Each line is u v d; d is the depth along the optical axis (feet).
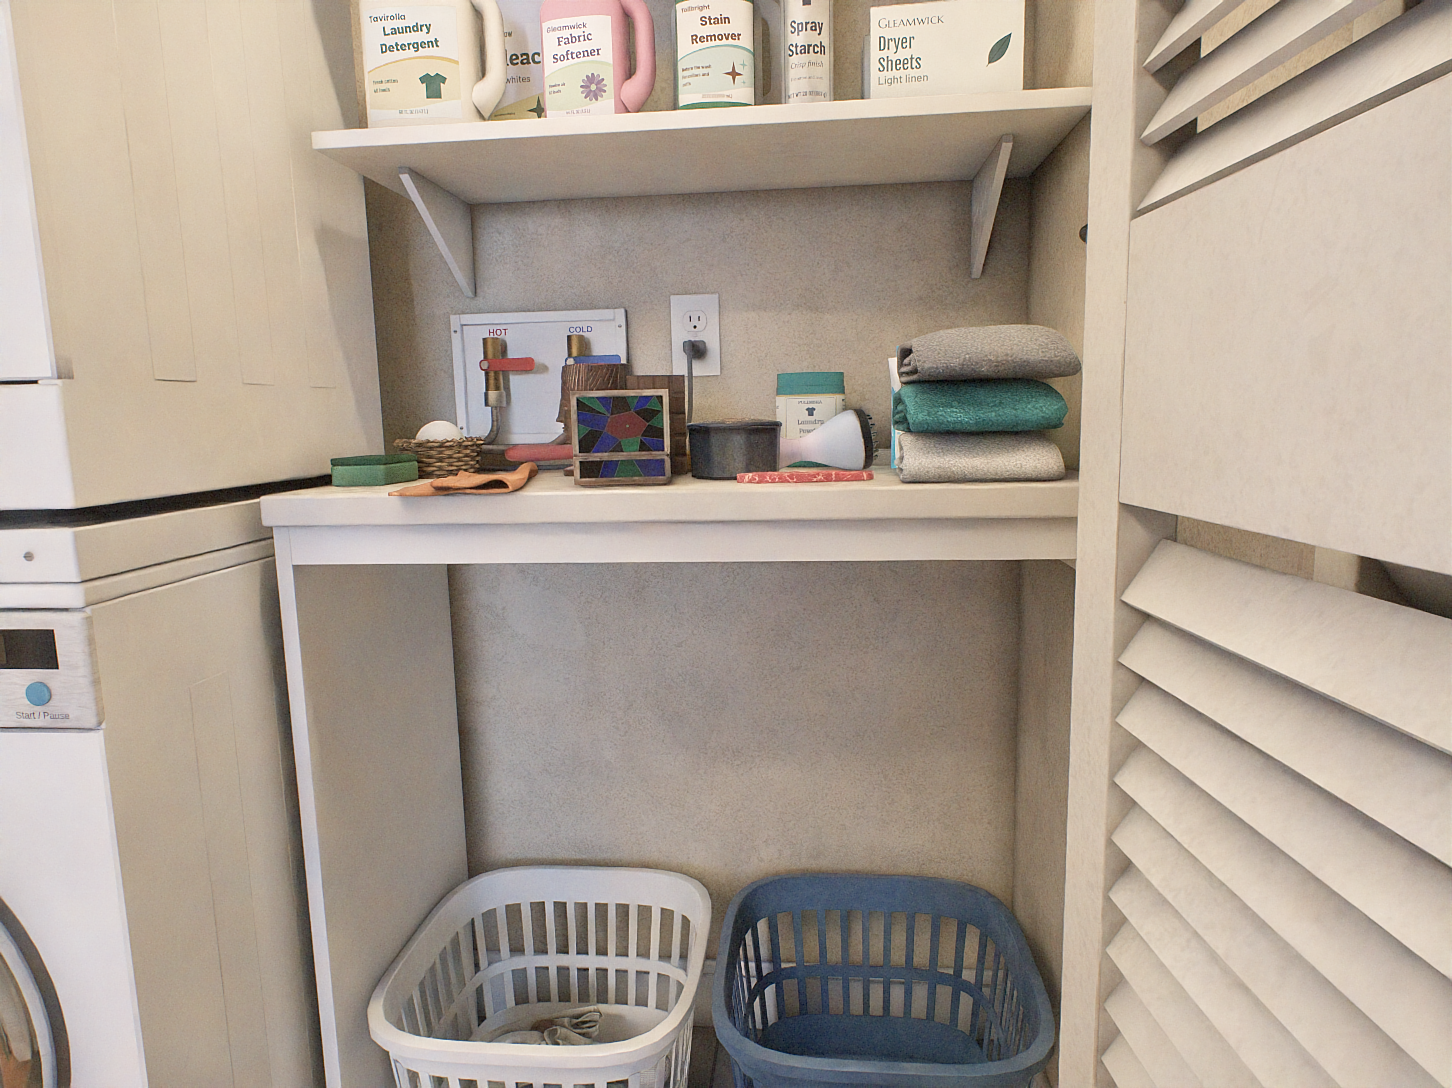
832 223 4.218
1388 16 1.246
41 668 2.466
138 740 2.636
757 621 4.533
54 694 2.476
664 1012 4.600
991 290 4.192
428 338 4.487
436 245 4.415
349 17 3.876
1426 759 0.821
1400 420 0.780
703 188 4.168
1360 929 0.903
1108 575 1.371
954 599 4.419
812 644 4.523
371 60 3.479
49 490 2.409
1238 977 1.127
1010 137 3.451
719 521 3.017
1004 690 4.461
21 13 2.266
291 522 3.097
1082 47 3.296
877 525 2.967
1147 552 1.347
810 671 4.544
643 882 4.618
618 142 3.435
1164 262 1.182
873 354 4.287
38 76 2.314
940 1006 4.684
